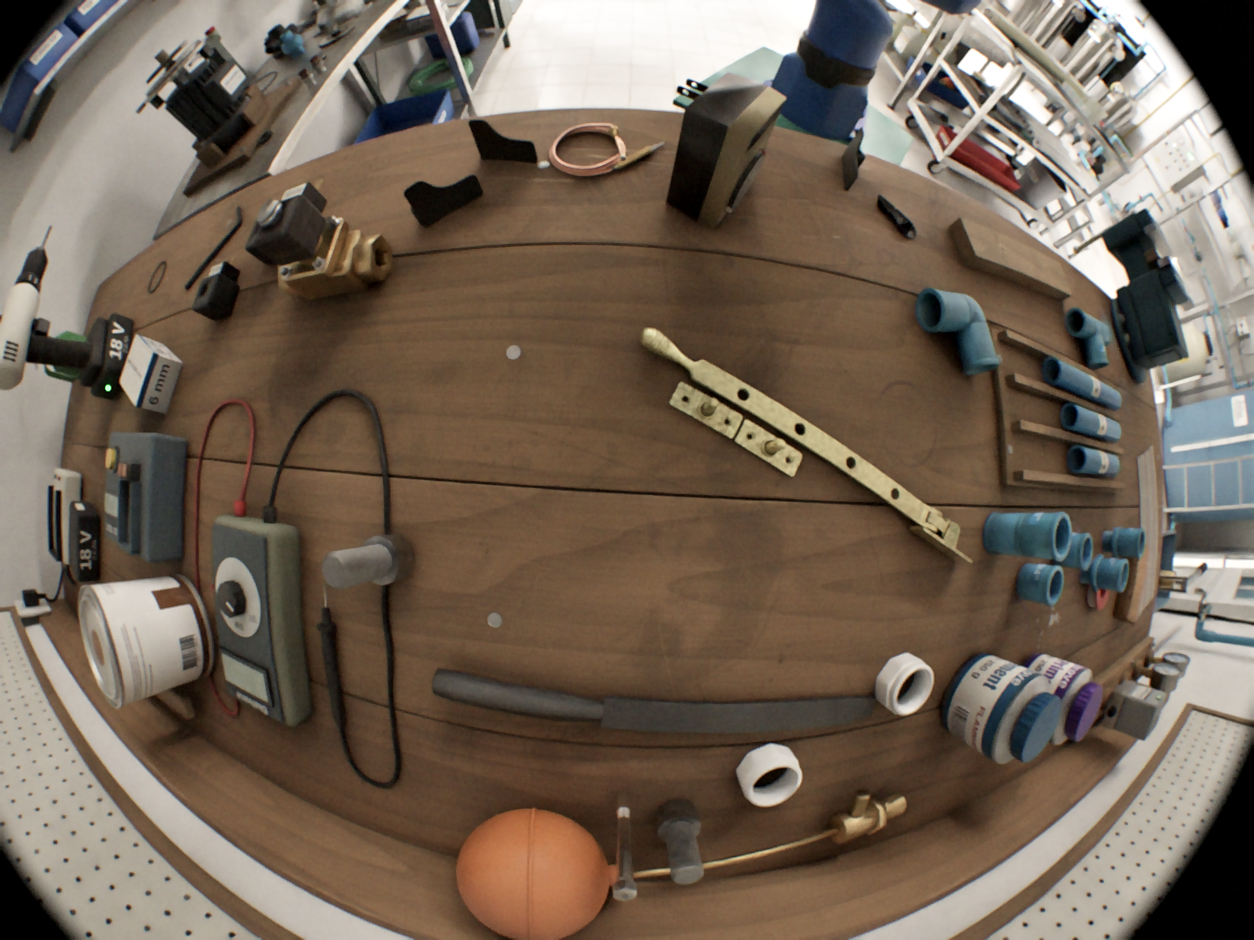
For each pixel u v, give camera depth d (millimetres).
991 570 218
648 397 241
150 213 395
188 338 268
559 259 251
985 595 216
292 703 204
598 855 170
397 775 220
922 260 242
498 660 230
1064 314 231
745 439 233
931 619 218
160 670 166
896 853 175
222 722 231
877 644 220
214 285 233
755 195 251
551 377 244
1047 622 207
